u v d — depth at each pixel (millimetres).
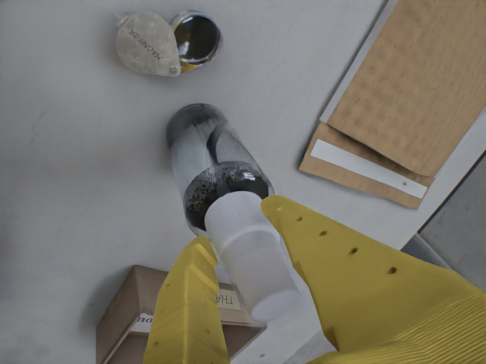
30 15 116
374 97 186
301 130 196
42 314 220
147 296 203
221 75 160
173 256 225
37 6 115
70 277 207
